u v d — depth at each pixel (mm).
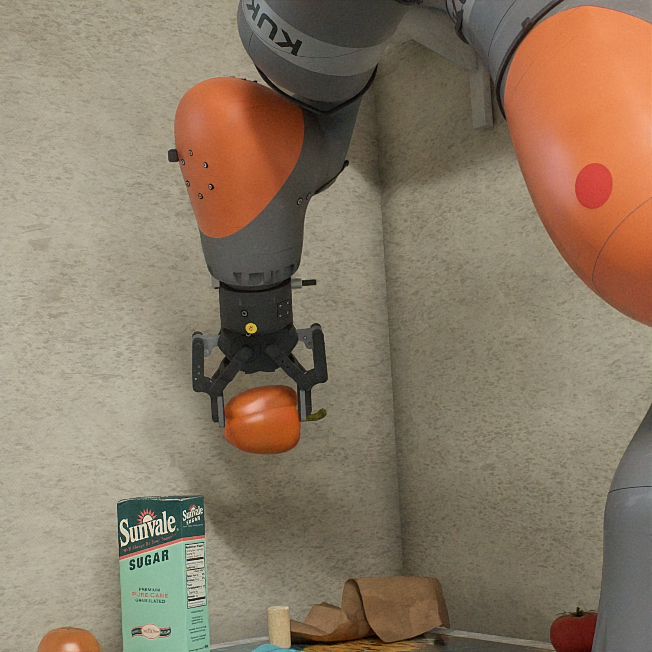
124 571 1421
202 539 1405
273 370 1430
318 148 1334
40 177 1538
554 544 1562
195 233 1649
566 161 794
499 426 1636
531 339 1591
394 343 1799
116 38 1611
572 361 1538
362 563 1749
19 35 1539
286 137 1295
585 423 1522
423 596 1524
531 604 1593
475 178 1669
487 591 1654
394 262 1799
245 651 1486
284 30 1156
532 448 1590
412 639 1502
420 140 1754
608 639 826
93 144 1580
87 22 1591
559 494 1555
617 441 1484
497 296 1638
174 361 1616
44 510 1504
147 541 1404
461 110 1689
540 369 1579
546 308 1571
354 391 1767
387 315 1810
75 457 1531
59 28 1569
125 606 1418
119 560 1427
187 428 1618
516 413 1612
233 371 1417
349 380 1764
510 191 1619
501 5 907
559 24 850
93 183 1576
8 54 1529
